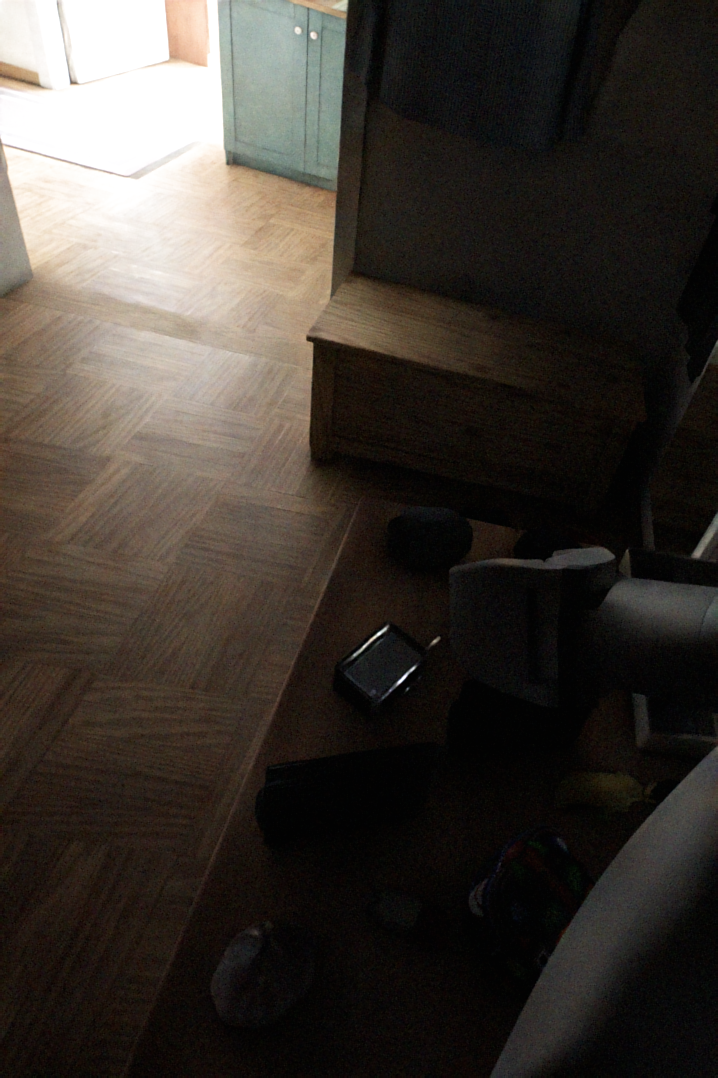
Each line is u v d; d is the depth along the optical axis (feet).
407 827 1.673
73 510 5.380
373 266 6.785
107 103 11.893
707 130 5.689
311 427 6.222
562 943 0.299
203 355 7.294
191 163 10.930
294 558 5.589
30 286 7.405
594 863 1.724
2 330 6.755
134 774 4.079
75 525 5.281
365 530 2.369
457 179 6.216
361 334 5.754
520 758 1.885
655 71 5.414
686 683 1.094
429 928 1.464
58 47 11.564
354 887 1.547
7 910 3.459
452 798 1.755
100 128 10.987
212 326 7.729
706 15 5.158
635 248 6.572
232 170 11.145
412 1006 1.412
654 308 6.970
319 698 1.865
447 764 1.819
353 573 2.216
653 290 6.844
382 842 1.633
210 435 6.409
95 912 3.544
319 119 10.710
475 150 6.050
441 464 6.453
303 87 10.409
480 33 5.283
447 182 6.237
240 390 7.016
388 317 6.083
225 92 10.493
